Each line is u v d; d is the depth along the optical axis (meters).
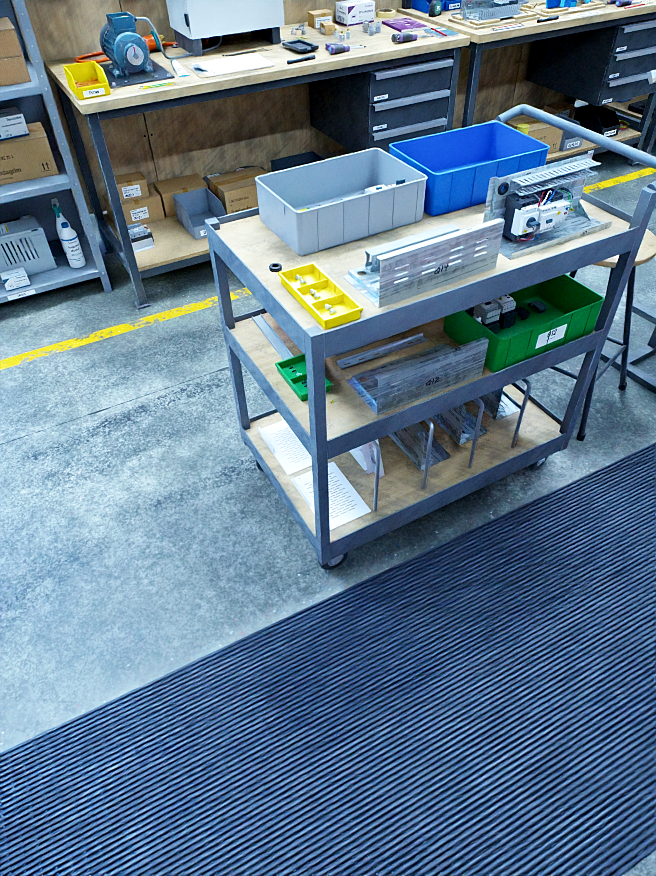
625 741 1.528
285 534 2.002
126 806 1.448
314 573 1.897
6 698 1.643
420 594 1.828
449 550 1.936
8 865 1.370
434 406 1.547
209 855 1.378
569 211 1.579
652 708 1.585
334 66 2.655
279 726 1.569
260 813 1.442
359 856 1.369
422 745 1.540
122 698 1.630
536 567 1.888
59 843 1.398
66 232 2.874
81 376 2.595
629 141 3.877
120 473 2.204
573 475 2.156
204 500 2.109
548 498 2.073
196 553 1.957
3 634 1.773
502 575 1.868
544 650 1.699
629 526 1.985
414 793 1.455
